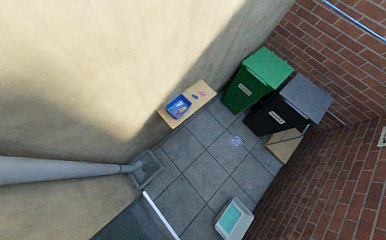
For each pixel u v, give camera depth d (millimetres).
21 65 283
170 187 1664
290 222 1207
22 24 243
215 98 2288
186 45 633
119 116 688
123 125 789
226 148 1960
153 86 700
